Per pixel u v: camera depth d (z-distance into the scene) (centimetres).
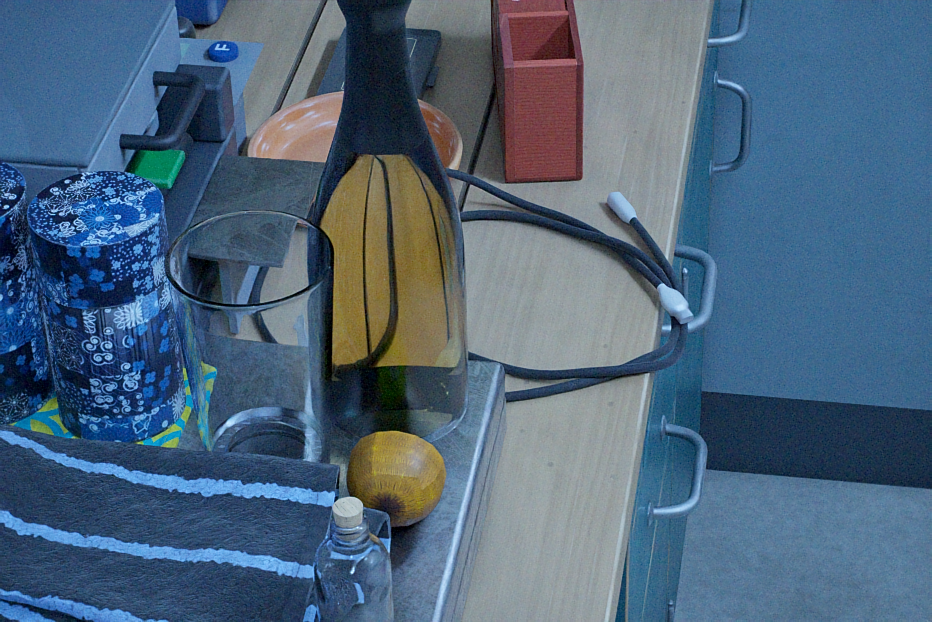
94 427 136.0
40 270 131.1
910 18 241.5
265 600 121.9
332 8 195.4
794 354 269.5
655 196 171.7
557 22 173.5
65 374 134.7
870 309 264.0
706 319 178.2
